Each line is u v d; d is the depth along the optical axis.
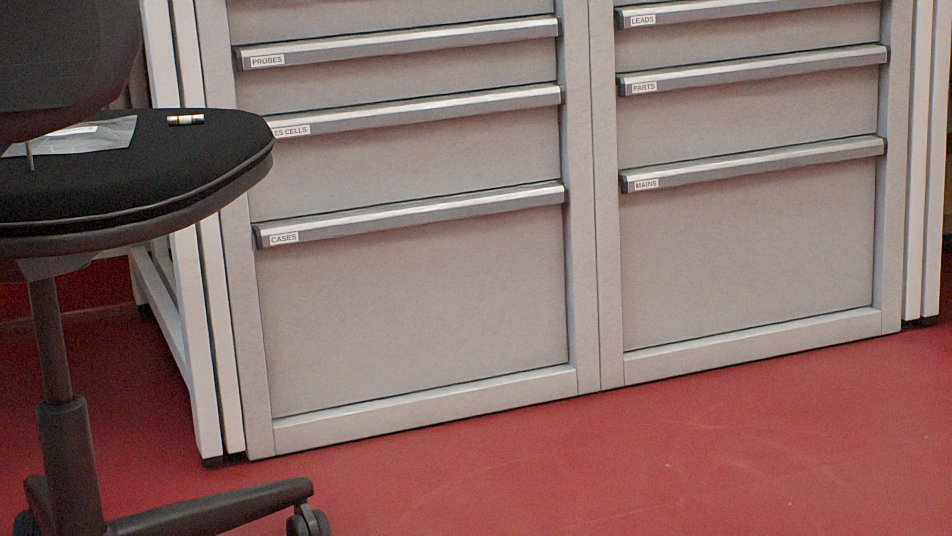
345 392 2.034
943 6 2.191
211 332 1.936
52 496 1.469
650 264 2.157
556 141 2.046
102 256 2.705
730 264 2.208
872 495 1.781
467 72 1.969
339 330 2.005
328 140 1.925
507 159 2.026
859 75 2.199
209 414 1.944
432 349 2.065
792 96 2.167
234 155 1.354
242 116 1.487
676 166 2.113
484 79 1.981
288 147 1.907
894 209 2.262
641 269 2.154
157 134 1.409
